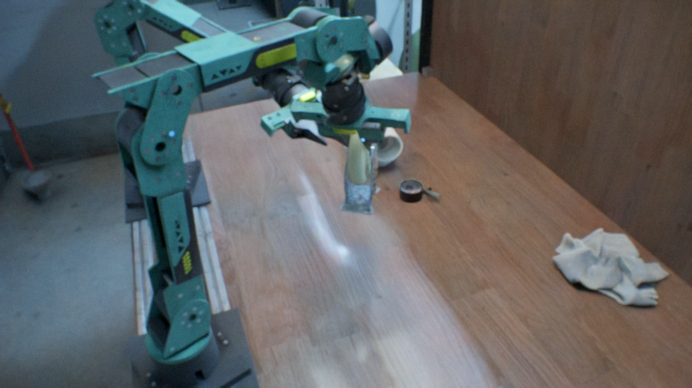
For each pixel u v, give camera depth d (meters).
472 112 1.473
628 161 0.985
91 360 1.667
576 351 0.807
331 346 0.832
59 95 2.468
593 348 0.810
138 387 0.733
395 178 1.214
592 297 0.898
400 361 0.805
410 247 1.019
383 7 2.552
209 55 0.535
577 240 1.009
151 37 2.447
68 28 2.303
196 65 0.519
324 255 1.007
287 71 0.941
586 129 1.076
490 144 1.328
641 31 0.880
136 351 0.768
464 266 0.972
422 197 1.151
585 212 1.092
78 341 1.731
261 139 1.378
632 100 0.939
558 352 0.807
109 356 1.680
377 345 0.831
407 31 2.036
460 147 1.319
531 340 0.829
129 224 2.251
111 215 2.307
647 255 0.979
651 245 0.977
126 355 1.684
